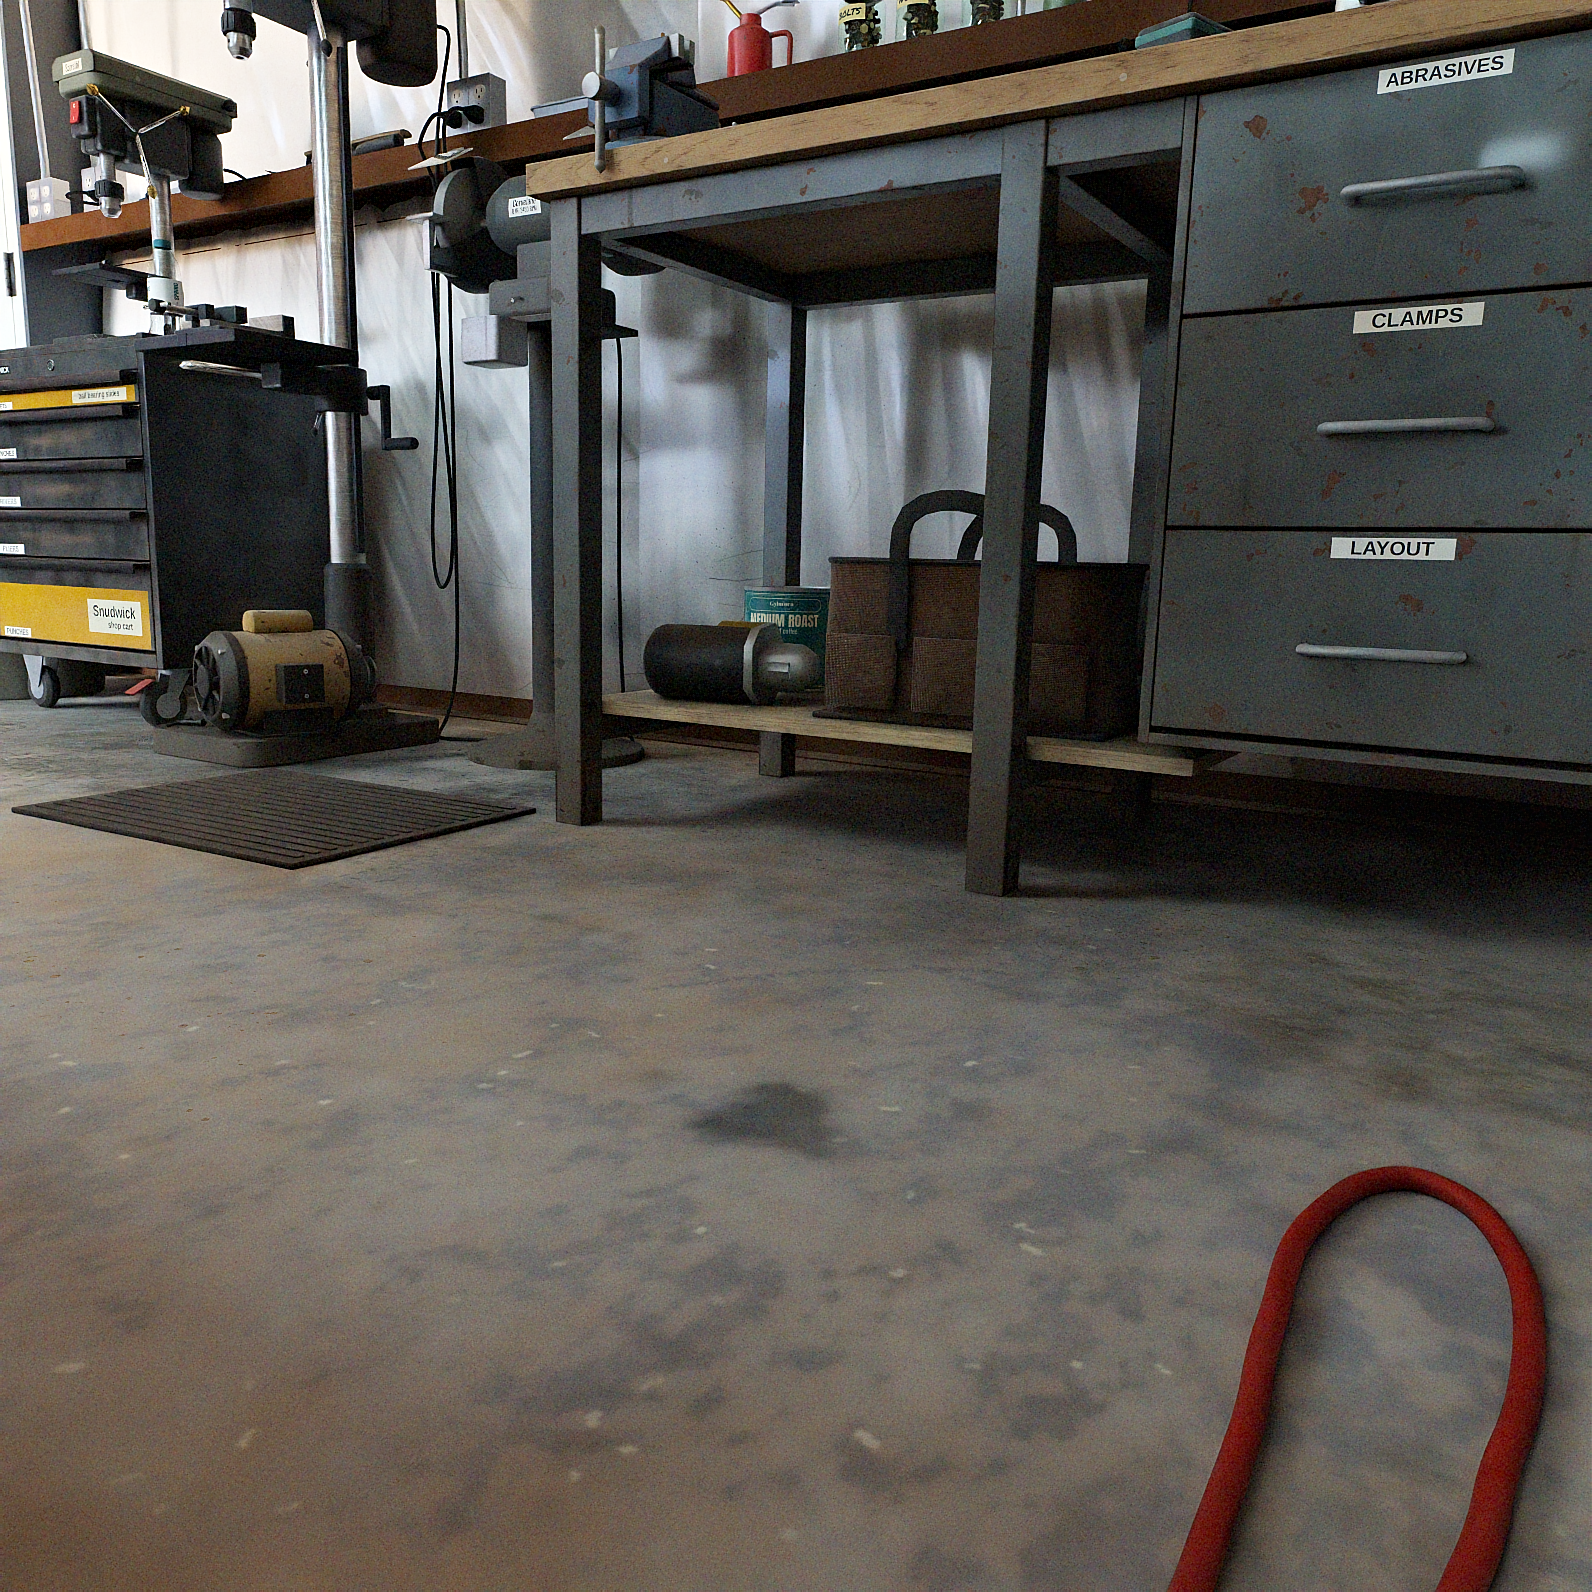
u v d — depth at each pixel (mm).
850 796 2152
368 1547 510
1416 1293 708
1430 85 1181
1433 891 1604
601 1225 757
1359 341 1240
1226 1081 993
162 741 2394
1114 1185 822
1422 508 1231
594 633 1839
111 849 1655
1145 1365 637
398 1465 555
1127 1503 544
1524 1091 989
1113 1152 868
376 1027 1062
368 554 3211
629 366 2714
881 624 1668
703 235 1911
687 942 1316
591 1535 519
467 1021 1080
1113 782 1991
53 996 1116
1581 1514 545
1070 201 1544
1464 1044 1084
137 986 1146
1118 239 1717
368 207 3086
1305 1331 669
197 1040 1025
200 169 2915
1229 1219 782
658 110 1661
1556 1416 607
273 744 2302
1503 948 1366
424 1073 971
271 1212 763
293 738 2337
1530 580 1193
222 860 1611
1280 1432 591
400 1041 1033
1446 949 1357
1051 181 1399
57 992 1127
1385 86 1199
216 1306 668
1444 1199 805
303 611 2391
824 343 2452
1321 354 1259
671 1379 617
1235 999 1183
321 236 2445
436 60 2550
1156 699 1392
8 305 3545
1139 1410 603
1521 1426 578
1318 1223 757
